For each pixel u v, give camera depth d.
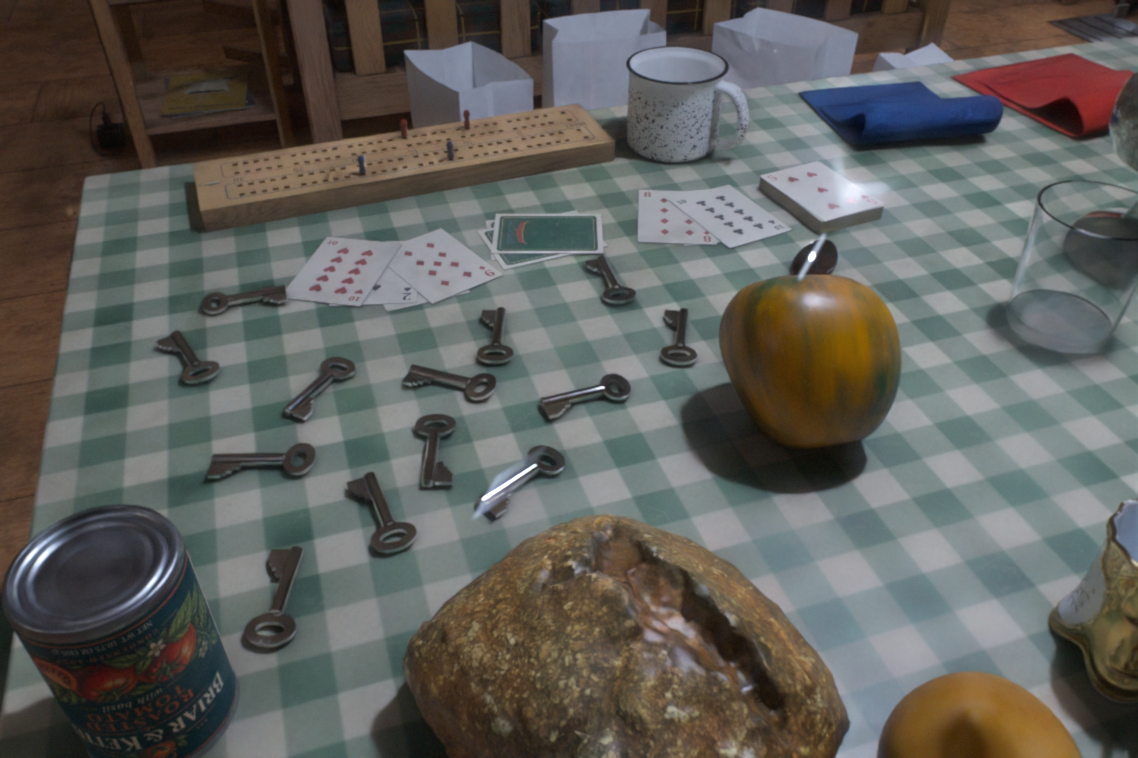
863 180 0.833
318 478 0.543
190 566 0.381
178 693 0.383
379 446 0.564
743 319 0.525
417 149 0.834
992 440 0.570
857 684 0.439
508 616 0.376
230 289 0.696
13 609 0.347
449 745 0.377
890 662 0.448
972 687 0.368
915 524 0.517
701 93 0.817
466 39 2.275
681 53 0.874
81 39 3.252
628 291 0.685
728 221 0.773
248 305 0.680
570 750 0.340
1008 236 0.758
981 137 0.903
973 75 1.020
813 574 0.489
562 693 0.346
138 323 0.662
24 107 2.799
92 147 2.589
